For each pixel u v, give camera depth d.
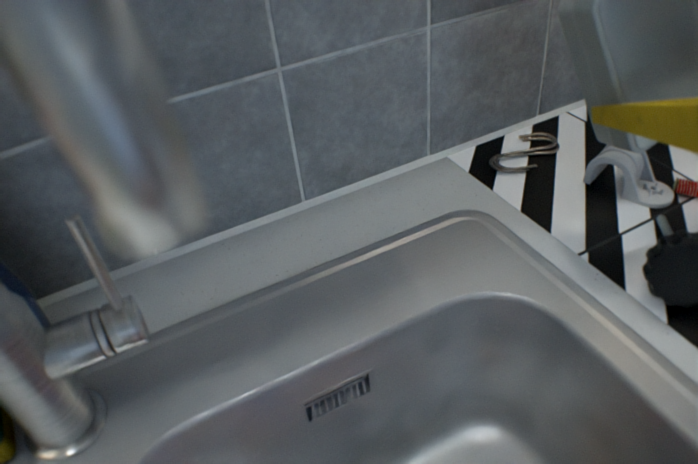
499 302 0.436
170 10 0.396
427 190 0.554
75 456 0.356
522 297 0.428
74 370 0.334
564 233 0.482
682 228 0.472
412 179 0.572
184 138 0.124
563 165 0.563
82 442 0.358
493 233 0.490
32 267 0.456
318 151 0.524
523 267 0.453
